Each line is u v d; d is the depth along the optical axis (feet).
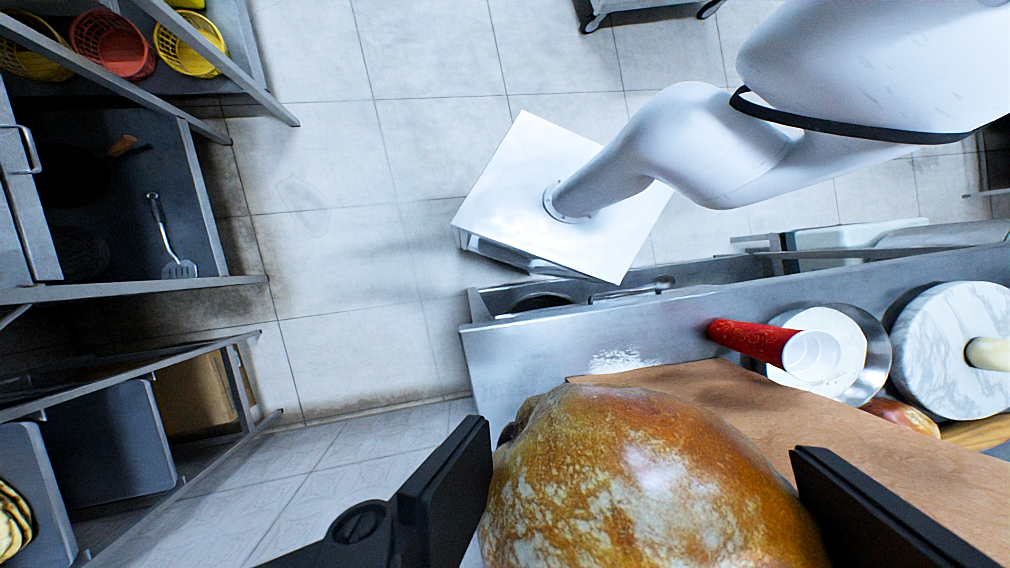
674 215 4.481
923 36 0.440
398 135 3.834
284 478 2.819
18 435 1.716
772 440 0.742
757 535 0.178
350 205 3.768
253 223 3.603
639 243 1.814
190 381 3.172
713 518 0.180
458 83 3.934
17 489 1.722
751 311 1.360
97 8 2.590
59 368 2.867
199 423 3.196
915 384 1.371
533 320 1.204
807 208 4.853
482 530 0.254
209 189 3.520
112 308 3.403
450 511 0.208
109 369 3.086
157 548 2.196
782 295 1.384
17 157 1.704
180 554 2.120
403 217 3.872
